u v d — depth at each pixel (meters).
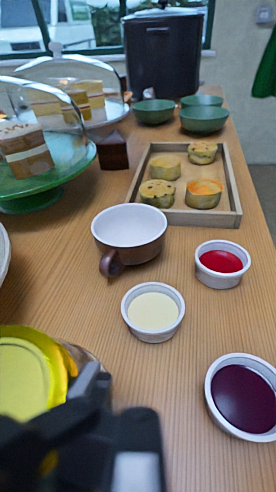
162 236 0.338
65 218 0.481
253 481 0.197
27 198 0.509
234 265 0.339
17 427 0.058
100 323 0.309
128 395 0.248
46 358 0.110
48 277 0.370
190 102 0.934
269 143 2.358
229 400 0.221
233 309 0.314
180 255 0.390
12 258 0.405
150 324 0.280
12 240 0.440
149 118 0.832
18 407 0.100
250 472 0.201
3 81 2.291
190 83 1.073
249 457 0.208
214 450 0.213
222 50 1.899
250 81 2.019
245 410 0.215
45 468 0.092
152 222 0.397
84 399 0.077
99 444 0.068
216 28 1.812
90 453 0.068
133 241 0.408
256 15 1.732
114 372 0.265
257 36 1.812
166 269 0.370
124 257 0.333
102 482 0.066
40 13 1.959
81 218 0.479
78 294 0.344
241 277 0.329
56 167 0.445
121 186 0.564
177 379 0.256
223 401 0.221
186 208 0.474
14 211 0.499
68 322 0.312
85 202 0.521
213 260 0.348
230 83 2.049
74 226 0.461
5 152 0.381
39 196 0.516
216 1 1.723
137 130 0.847
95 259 0.393
